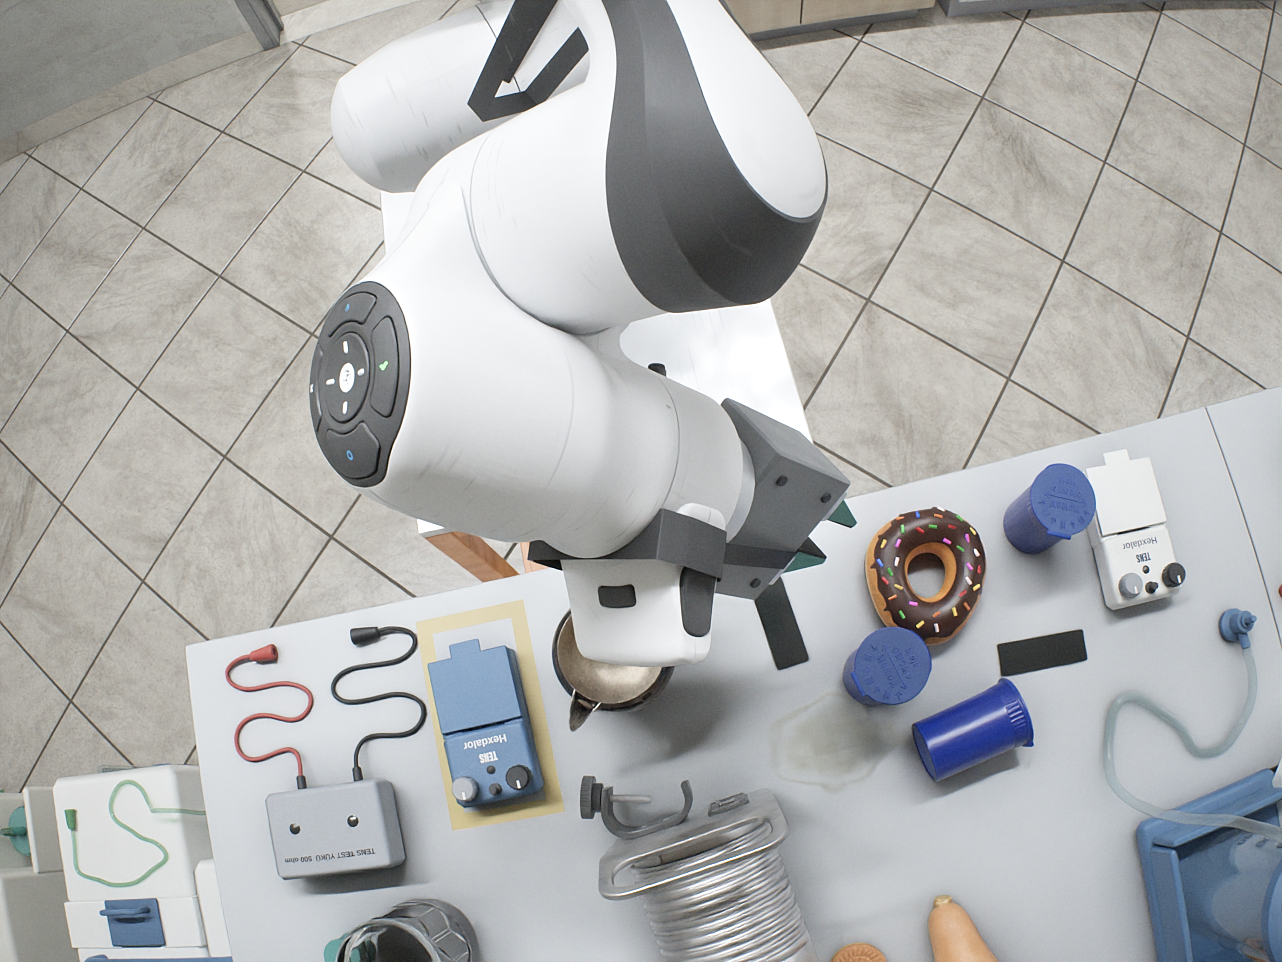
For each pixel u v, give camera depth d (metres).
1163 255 1.678
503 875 0.650
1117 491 0.652
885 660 0.588
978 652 0.656
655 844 0.536
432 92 0.550
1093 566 0.663
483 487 0.312
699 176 0.273
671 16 0.273
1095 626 0.649
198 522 1.757
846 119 1.856
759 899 0.537
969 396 1.642
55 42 1.868
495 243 0.330
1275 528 0.647
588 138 0.290
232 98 2.103
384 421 0.291
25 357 1.953
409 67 0.548
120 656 1.692
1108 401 1.604
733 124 0.274
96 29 1.882
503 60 0.317
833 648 0.672
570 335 0.354
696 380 0.875
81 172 2.113
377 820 0.634
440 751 0.684
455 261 0.326
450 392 0.292
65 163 2.136
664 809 0.652
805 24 1.910
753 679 0.673
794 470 0.433
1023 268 1.706
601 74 0.284
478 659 0.676
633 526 0.366
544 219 0.310
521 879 0.648
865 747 0.647
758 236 0.288
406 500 0.311
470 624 0.711
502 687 0.668
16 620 1.747
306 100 2.060
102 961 0.894
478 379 0.299
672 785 0.657
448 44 0.549
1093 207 1.729
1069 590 0.660
